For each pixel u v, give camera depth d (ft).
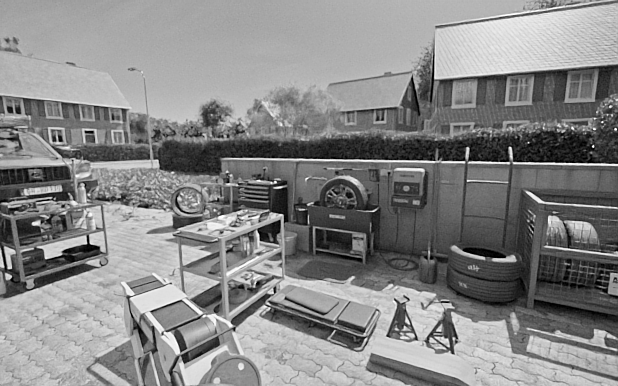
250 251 8.761
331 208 11.752
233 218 8.523
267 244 9.414
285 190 14.766
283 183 14.560
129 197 24.947
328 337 7.117
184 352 1.036
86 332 7.388
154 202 23.559
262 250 8.796
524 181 10.177
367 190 12.698
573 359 6.323
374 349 6.265
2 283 9.346
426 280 9.837
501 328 7.413
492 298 8.374
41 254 10.370
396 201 11.475
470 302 8.651
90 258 11.004
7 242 9.975
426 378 5.746
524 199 10.102
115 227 17.207
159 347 1.201
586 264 7.832
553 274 8.255
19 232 16.319
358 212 11.208
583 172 9.387
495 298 8.359
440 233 11.766
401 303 7.000
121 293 9.362
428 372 5.701
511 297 8.419
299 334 7.242
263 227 14.122
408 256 12.301
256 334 7.258
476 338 7.037
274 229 14.112
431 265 9.747
